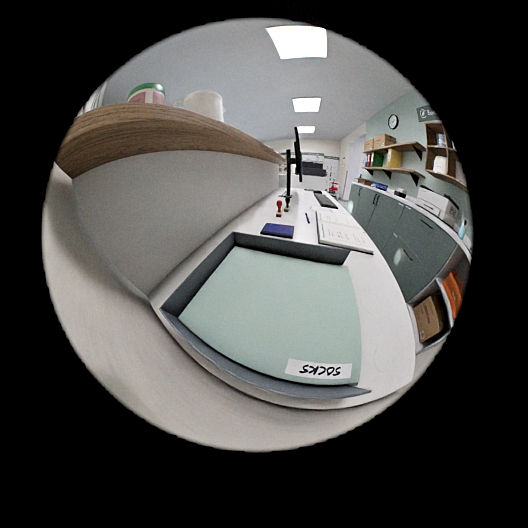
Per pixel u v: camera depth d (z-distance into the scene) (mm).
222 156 354
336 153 3145
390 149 533
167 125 78
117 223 105
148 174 147
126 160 88
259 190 769
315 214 501
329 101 841
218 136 186
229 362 76
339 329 96
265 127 2530
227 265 239
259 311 146
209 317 136
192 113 95
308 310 135
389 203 723
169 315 111
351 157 2344
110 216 89
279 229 373
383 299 110
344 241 273
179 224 262
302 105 1180
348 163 2520
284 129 2654
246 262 244
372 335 70
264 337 110
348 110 871
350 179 2788
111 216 91
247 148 347
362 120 955
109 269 91
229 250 289
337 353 68
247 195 615
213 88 662
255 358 85
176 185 226
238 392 56
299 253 244
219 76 444
